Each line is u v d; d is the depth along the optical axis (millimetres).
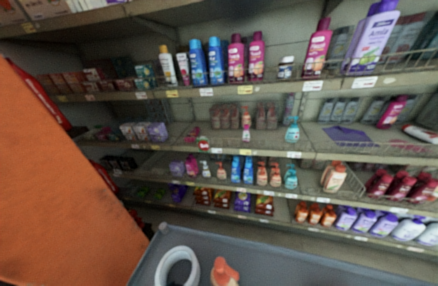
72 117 1166
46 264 300
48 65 1031
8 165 247
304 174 1083
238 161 1032
